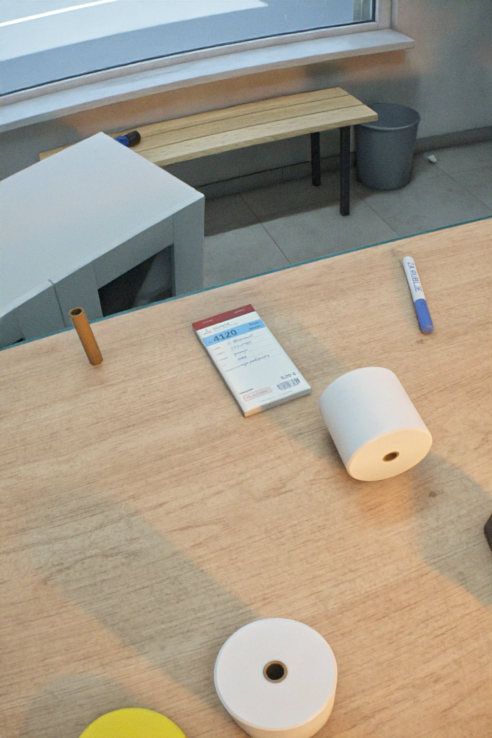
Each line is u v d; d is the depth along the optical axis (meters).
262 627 0.406
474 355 0.664
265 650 0.395
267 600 0.500
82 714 0.445
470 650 0.454
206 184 2.585
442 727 0.417
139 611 0.501
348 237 2.359
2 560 0.542
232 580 0.514
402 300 0.733
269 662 0.389
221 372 0.666
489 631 0.462
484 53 2.489
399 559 0.513
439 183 2.592
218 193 2.627
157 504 0.571
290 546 0.531
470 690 0.433
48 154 2.137
